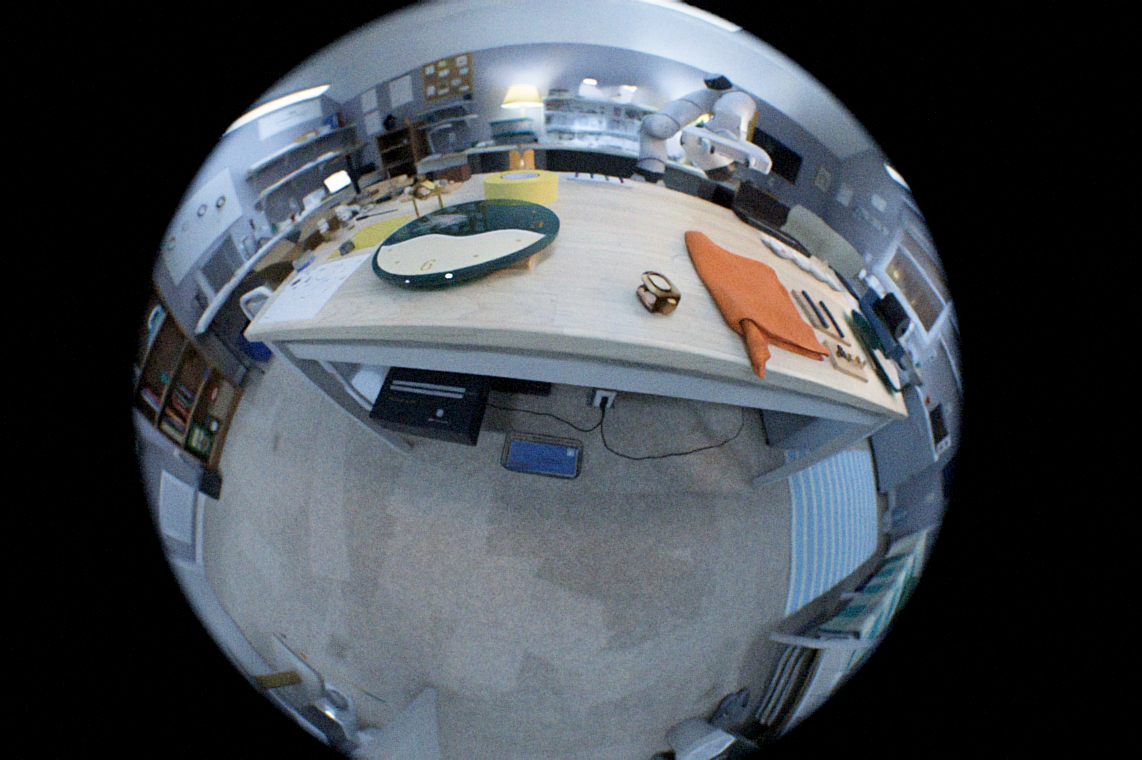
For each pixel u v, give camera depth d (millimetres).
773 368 191
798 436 732
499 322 208
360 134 1243
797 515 719
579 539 768
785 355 202
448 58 645
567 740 281
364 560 670
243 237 700
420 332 220
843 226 943
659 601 634
